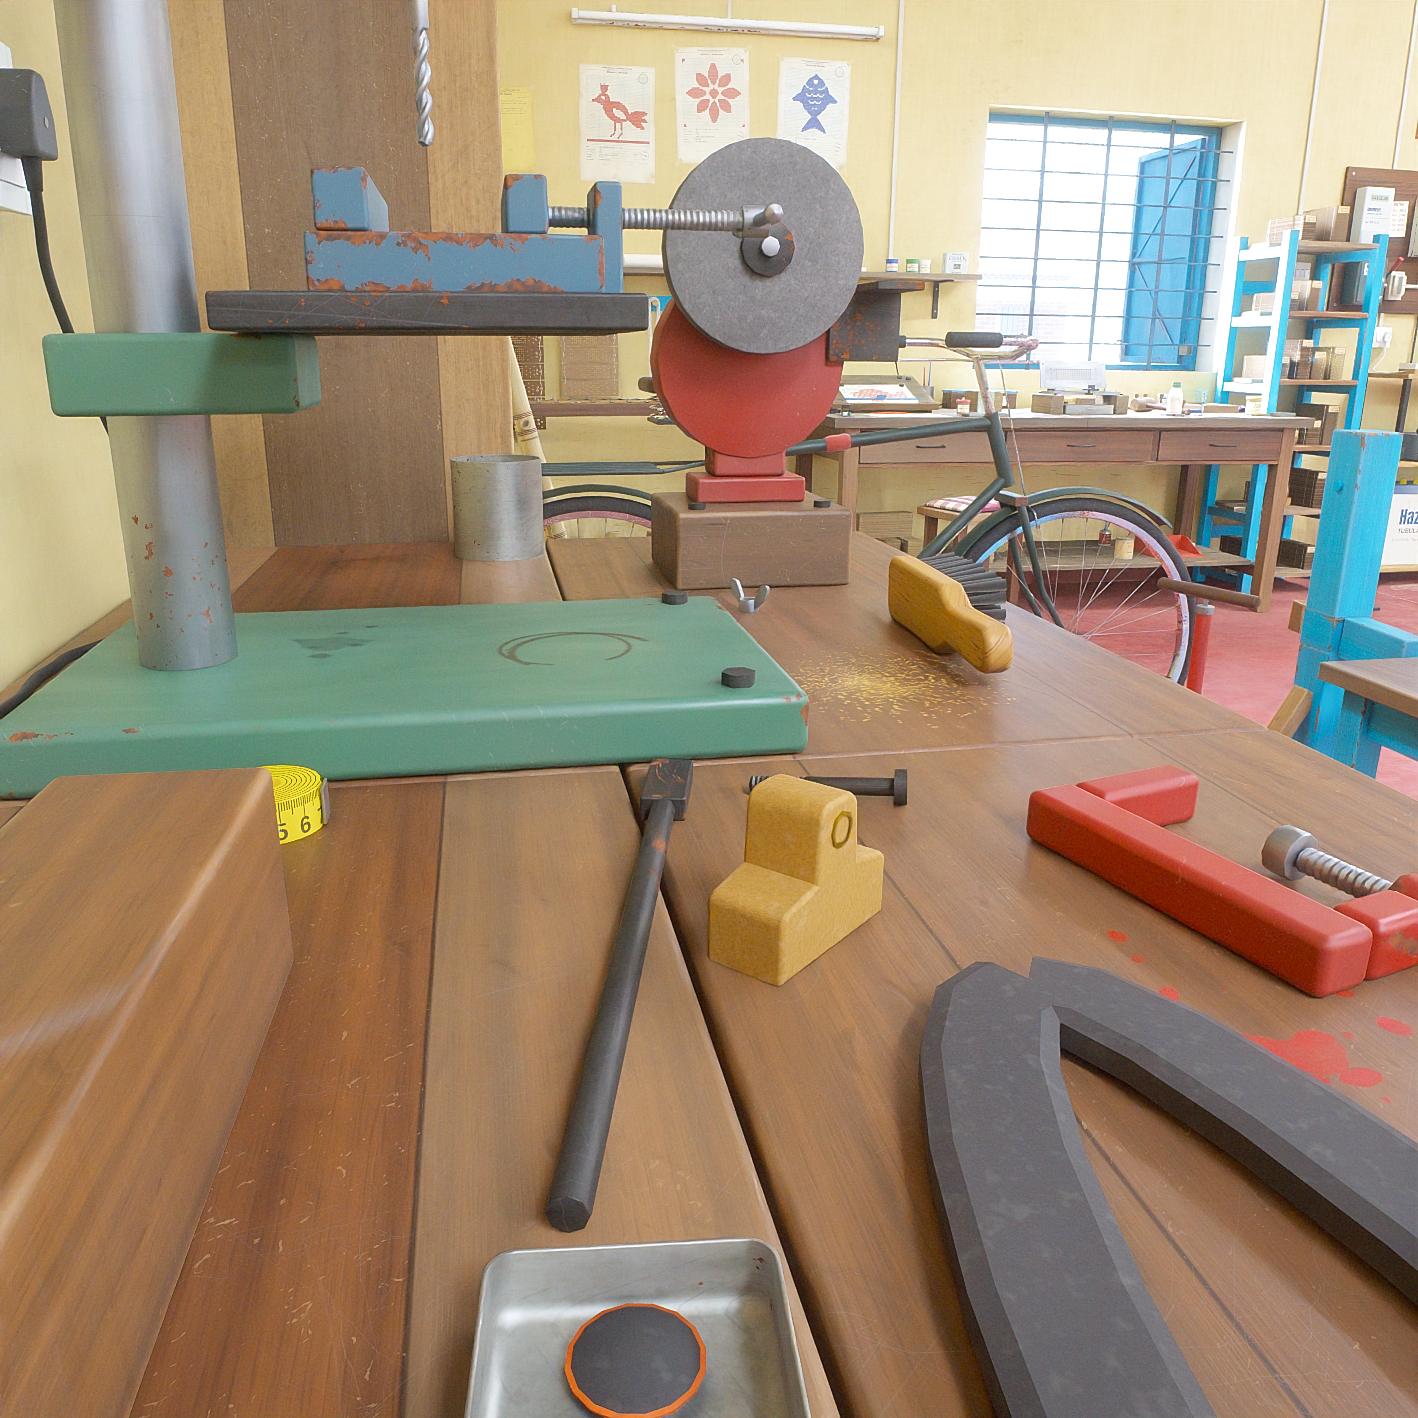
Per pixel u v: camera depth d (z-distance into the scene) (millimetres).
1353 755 1815
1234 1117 255
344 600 835
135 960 217
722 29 4311
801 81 4441
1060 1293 206
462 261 476
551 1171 254
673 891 390
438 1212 241
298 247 1050
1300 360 4818
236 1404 195
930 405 4454
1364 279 5008
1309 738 2207
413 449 1122
